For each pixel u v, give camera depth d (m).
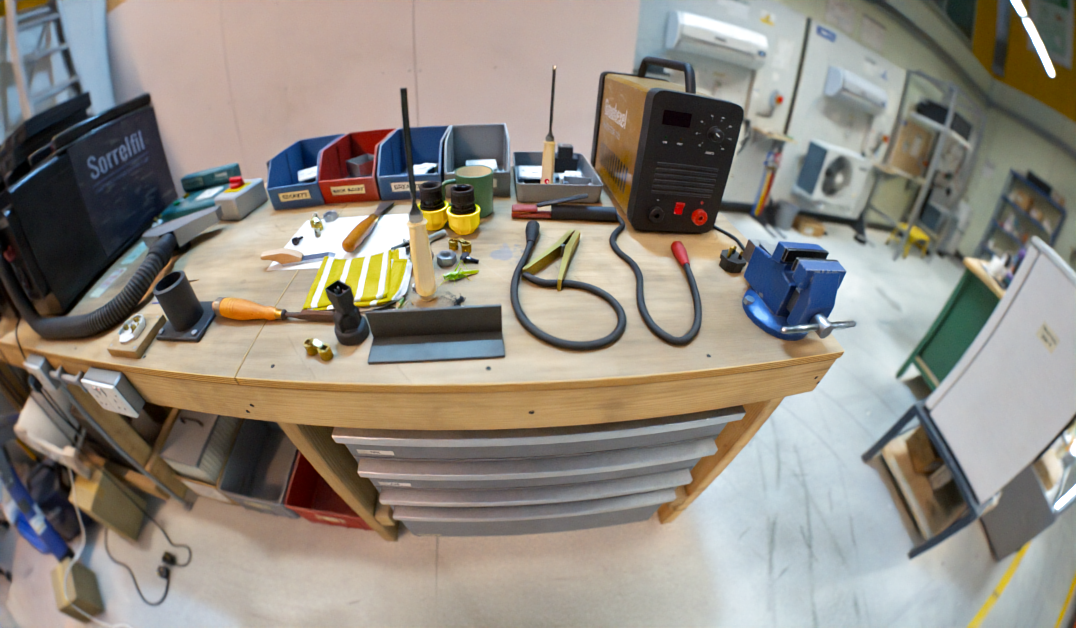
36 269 0.318
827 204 3.221
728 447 0.782
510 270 0.628
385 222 0.753
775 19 2.076
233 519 0.948
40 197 0.304
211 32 1.254
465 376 0.444
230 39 1.324
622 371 0.462
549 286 0.589
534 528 0.989
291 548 0.930
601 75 0.878
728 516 1.124
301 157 0.926
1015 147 1.908
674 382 0.480
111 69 1.086
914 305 2.278
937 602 0.565
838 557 0.906
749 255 0.611
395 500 0.724
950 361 1.232
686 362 0.477
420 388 0.434
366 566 0.942
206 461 0.894
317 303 0.507
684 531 1.093
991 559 0.549
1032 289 0.465
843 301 2.246
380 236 0.705
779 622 0.768
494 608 0.886
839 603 0.757
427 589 0.914
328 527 1.024
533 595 0.927
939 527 0.764
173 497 0.850
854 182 2.652
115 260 0.618
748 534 1.056
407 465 0.649
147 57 1.172
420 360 0.454
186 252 0.649
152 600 0.555
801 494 1.155
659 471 0.798
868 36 2.078
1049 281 0.387
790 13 2.024
